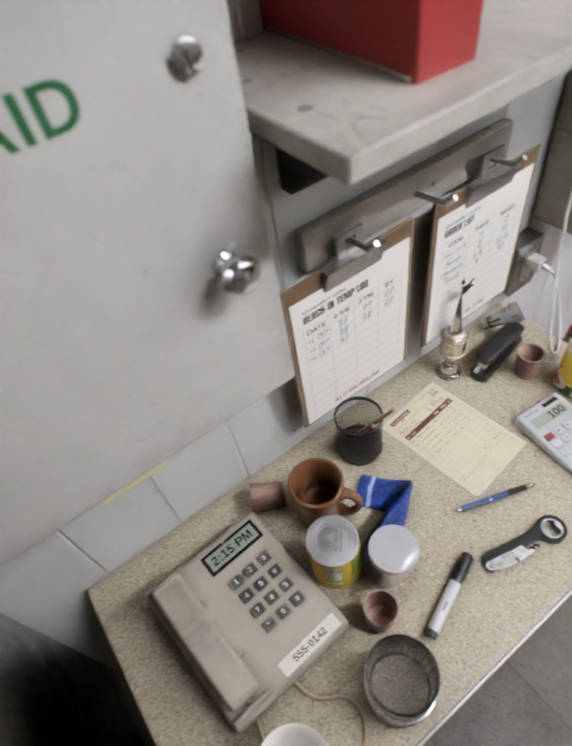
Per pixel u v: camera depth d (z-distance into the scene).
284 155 0.549
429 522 0.832
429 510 0.845
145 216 0.349
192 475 0.825
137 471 0.499
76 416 0.414
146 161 0.327
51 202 0.307
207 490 0.876
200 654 0.671
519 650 1.492
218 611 0.736
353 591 0.778
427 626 0.735
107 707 0.887
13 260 0.313
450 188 0.755
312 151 0.331
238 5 0.451
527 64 0.359
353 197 0.676
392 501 0.854
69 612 0.843
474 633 0.721
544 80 0.374
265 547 0.784
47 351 0.364
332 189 0.645
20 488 0.423
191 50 0.300
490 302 1.109
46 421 0.399
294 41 0.445
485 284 0.954
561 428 0.889
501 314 1.014
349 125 0.333
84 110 0.289
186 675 0.732
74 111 0.286
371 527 0.839
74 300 0.354
